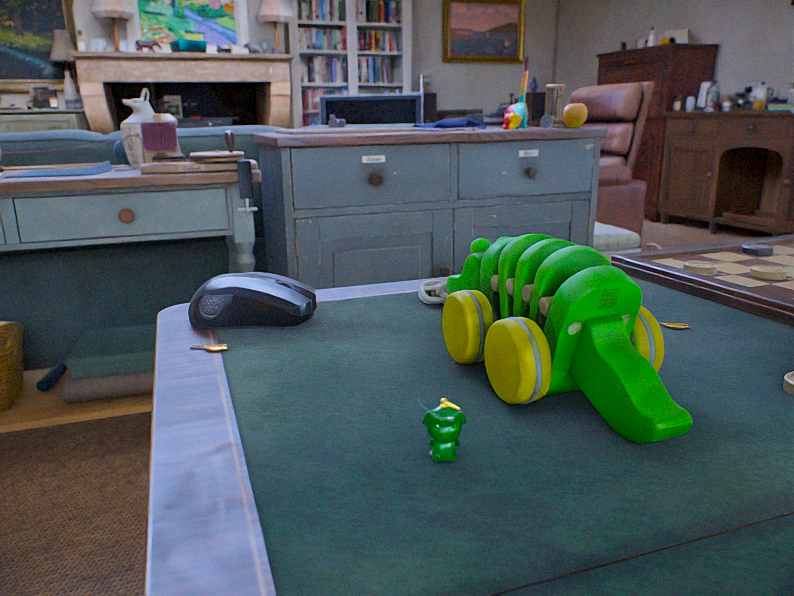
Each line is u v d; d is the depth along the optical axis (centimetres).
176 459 31.5
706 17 516.2
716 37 509.0
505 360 35.5
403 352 45.2
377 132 169.2
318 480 29.5
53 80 566.4
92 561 133.5
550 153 179.5
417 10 655.9
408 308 55.5
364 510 27.2
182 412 36.6
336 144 157.9
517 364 34.2
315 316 53.7
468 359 41.1
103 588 125.8
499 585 22.7
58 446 181.0
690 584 22.6
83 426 192.6
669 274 60.3
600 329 33.9
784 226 415.7
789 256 68.0
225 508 27.5
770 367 41.6
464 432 33.7
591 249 36.0
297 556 24.4
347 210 164.9
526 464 30.5
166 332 50.4
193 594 22.6
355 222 166.4
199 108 572.2
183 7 533.5
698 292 57.4
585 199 188.6
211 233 157.6
